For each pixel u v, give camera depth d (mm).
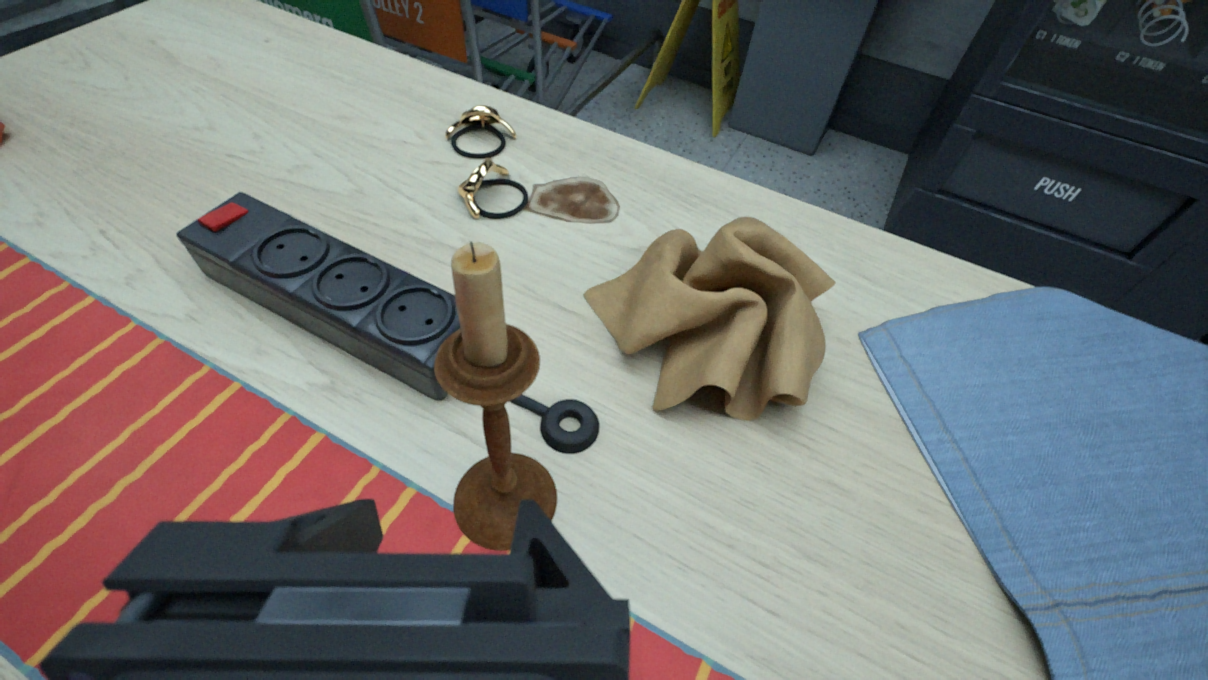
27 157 481
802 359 340
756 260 355
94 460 327
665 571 311
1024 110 1376
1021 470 358
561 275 439
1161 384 407
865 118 2246
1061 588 313
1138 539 331
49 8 2518
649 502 334
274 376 368
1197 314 1502
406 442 347
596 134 555
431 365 334
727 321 376
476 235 459
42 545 298
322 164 501
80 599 284
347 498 323
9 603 281
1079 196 1465
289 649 101
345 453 339
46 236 429
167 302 399
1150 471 357
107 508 311
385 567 117
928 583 316
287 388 364
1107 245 1513
